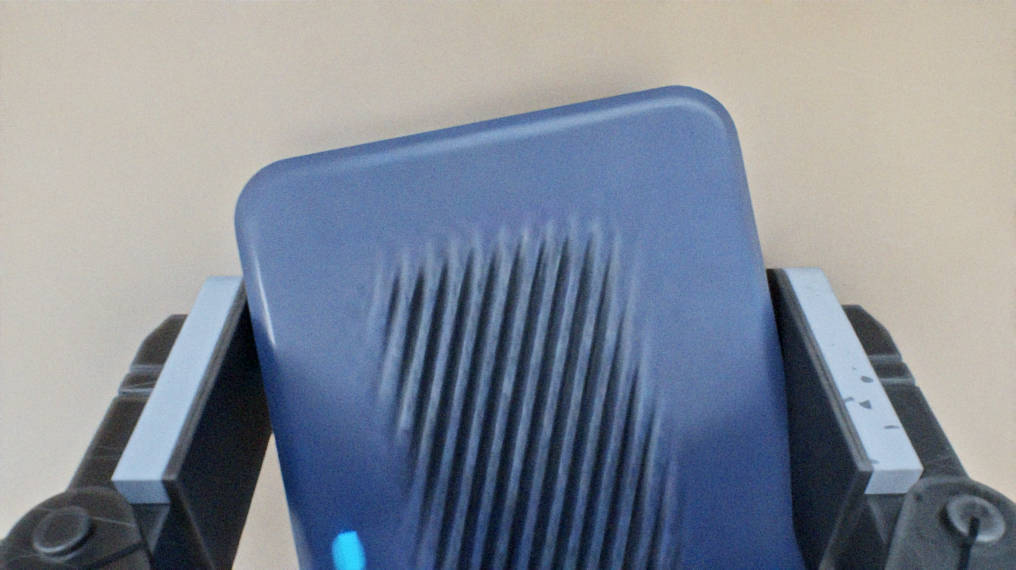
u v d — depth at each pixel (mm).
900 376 99
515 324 102
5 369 133
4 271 133
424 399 103
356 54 135
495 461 101
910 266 136
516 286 103
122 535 77
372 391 102
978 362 136
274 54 135
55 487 133
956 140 137
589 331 102
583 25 136
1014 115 137
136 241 134
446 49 135
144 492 85
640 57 136
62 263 133
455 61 135
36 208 134
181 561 88
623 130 104
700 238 104
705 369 103
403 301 102
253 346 109
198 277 134
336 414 102
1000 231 137
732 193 104
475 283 102
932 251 136
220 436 96
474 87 135
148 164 134
